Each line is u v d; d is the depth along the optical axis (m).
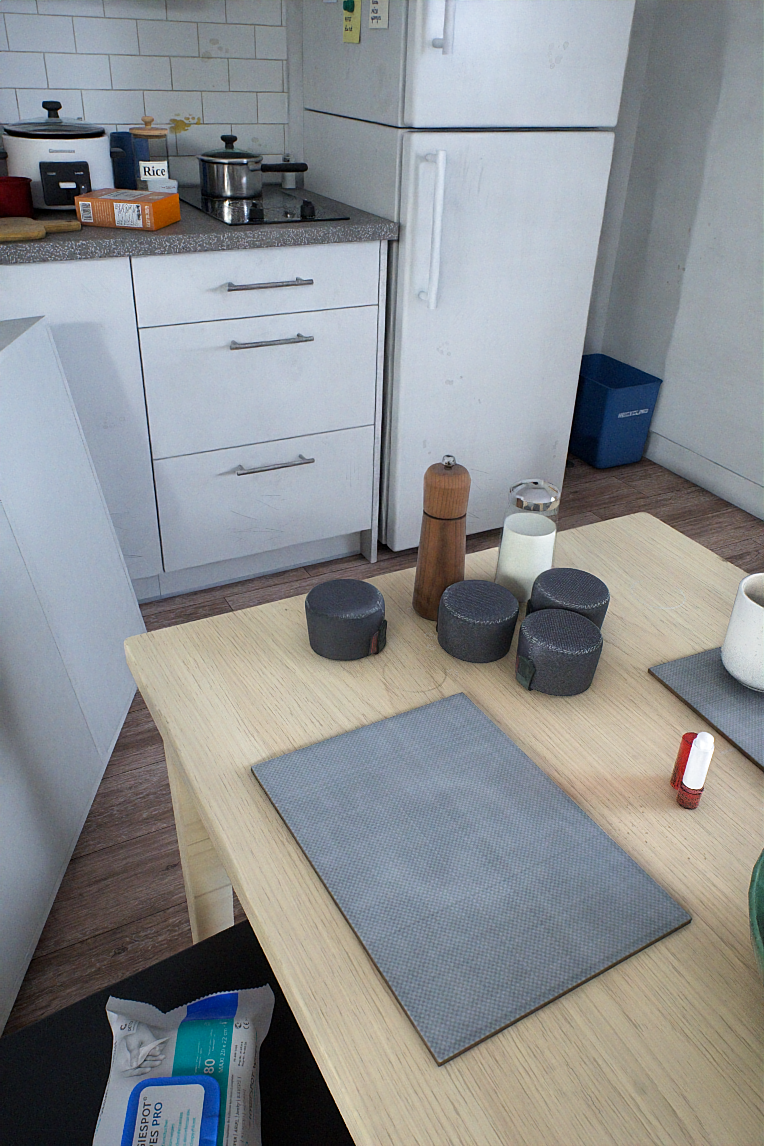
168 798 1.728
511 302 2.291
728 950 0.621
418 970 0.592
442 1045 0.548
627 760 0.783
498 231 2.175
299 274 2.026
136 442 2.029
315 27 2.238
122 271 1.841
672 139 2.863
